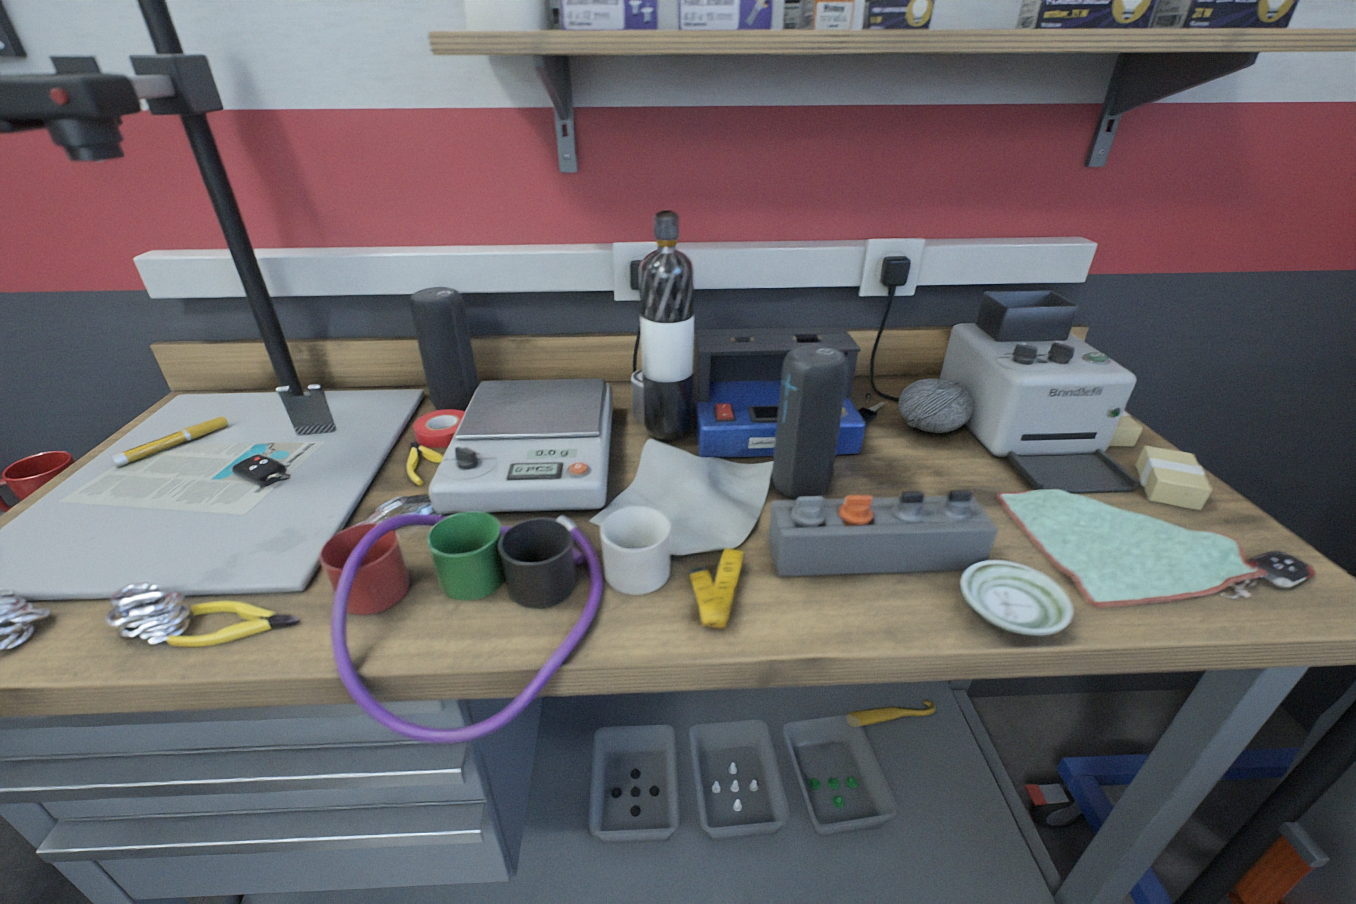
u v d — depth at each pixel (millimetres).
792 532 637
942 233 975
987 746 1318
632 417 956
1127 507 763
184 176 887
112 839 723
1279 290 1048
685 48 630
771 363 930
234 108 846
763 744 1300
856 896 1065
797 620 613
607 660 573
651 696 1398
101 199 898
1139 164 934
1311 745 833
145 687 559
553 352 1027
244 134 863
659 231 747
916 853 1122
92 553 680
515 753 905
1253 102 896
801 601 634
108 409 1071
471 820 739
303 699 577
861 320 1044
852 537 639
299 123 859
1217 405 1162
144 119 849
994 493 788
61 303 973
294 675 561
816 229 963
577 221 942
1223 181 952
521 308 1009
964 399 869
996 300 884
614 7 671
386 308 999
